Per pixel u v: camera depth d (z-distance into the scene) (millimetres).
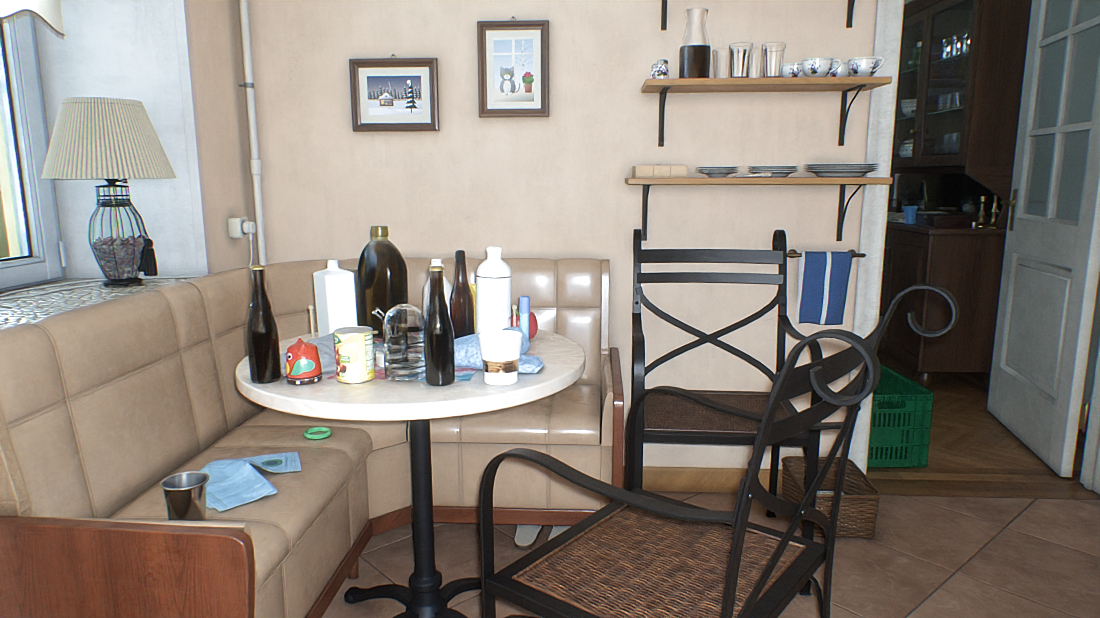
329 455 1873
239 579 1294
